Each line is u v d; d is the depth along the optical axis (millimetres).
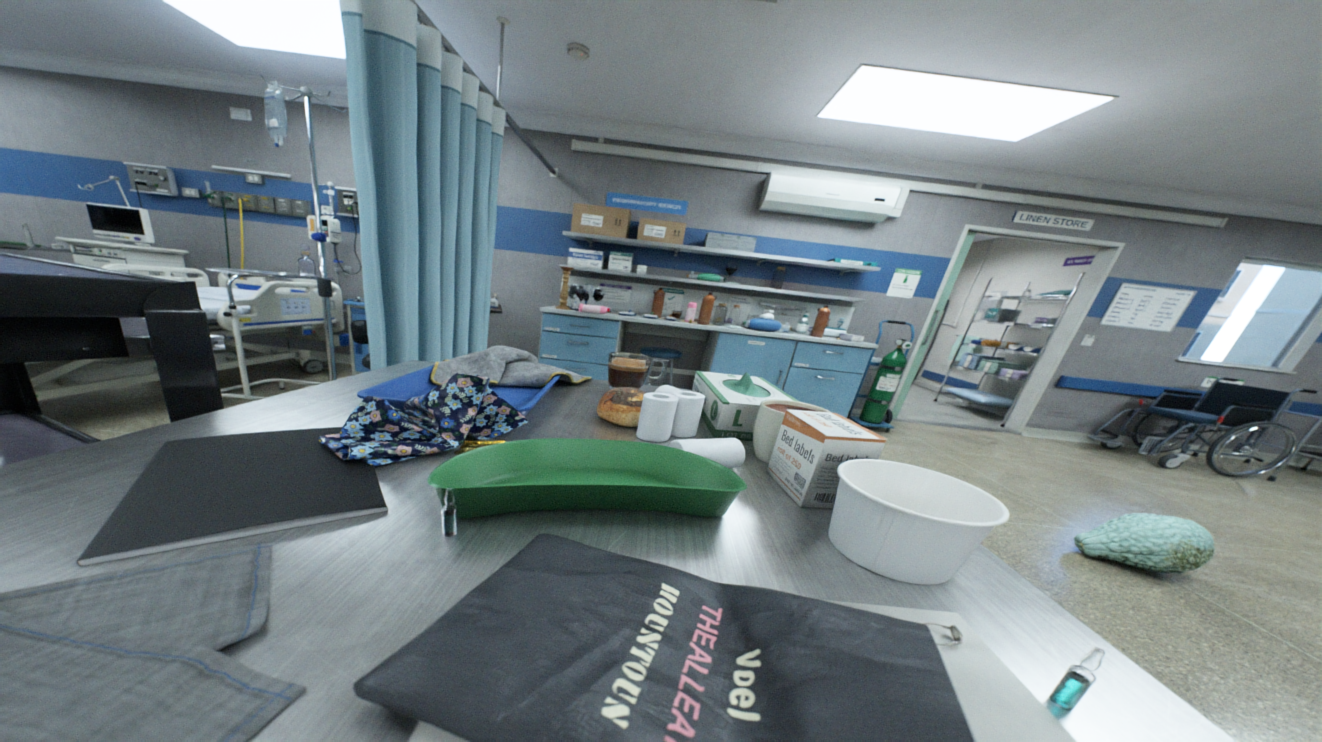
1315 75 1762
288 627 219
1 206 3404
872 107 2426
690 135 3105
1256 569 1887
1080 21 1611
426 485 379
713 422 616
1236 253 3383
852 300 3300
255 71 2892
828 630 222
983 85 2088
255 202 3332
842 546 343
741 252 3187
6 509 285
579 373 3225
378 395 567
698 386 766
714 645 235
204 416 477
